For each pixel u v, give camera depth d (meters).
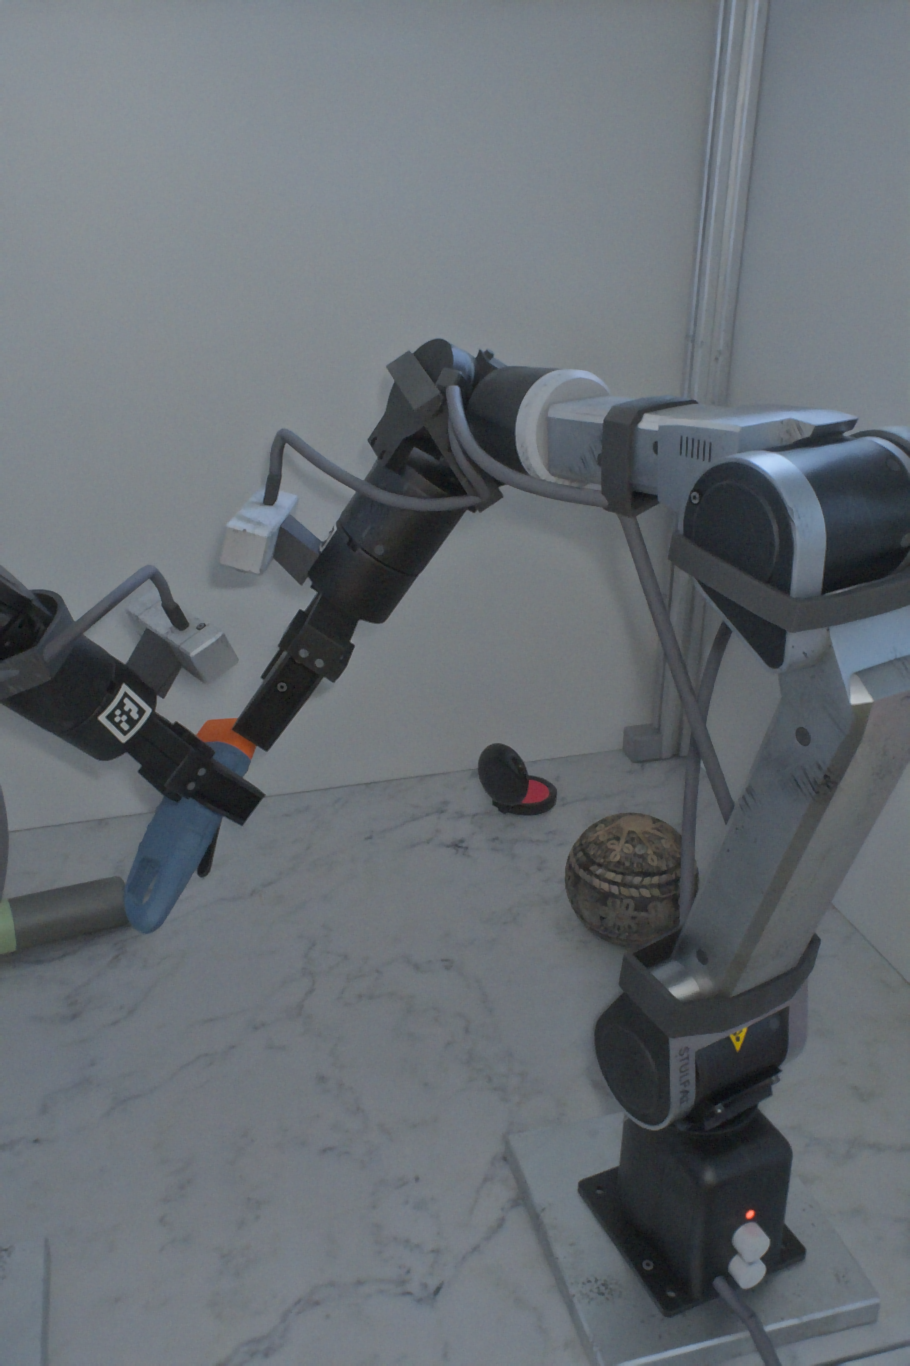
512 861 1.020
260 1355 0.620
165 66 0.853
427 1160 0.731
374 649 1.081
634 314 1.017
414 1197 0.707
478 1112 0.766
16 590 0.644
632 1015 0.593
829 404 0.894
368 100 0.896
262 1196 0.708
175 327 0.925
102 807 1.074
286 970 0.891
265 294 0.932
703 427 0.486
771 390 0.969
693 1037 0.577
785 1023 0.616
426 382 0.643
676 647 0.579
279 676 0.705
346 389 0.979
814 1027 0.838
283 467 0.991
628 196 0.976
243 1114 0.764
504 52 0.908
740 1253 0.613
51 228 0.876
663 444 0.508
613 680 1.162
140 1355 0.620
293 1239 0.681
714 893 0.549
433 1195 0.708
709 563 0.471
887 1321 0.639
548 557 1.090
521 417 0.589
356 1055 0.811
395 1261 0.669
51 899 0.902
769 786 0.502
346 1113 0.765
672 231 0.997
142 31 0.842
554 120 0.937
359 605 0.697
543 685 1.144
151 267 0.903
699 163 0.980
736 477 0.452
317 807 1.098
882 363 0.829
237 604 1.029
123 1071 0.798
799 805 0.490
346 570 0.689
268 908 0.959
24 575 0.972
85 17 0.830
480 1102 0.774
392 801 1.108
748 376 1.001
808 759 0.480
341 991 0.870
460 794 1.119
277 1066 0.802
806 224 0.899
